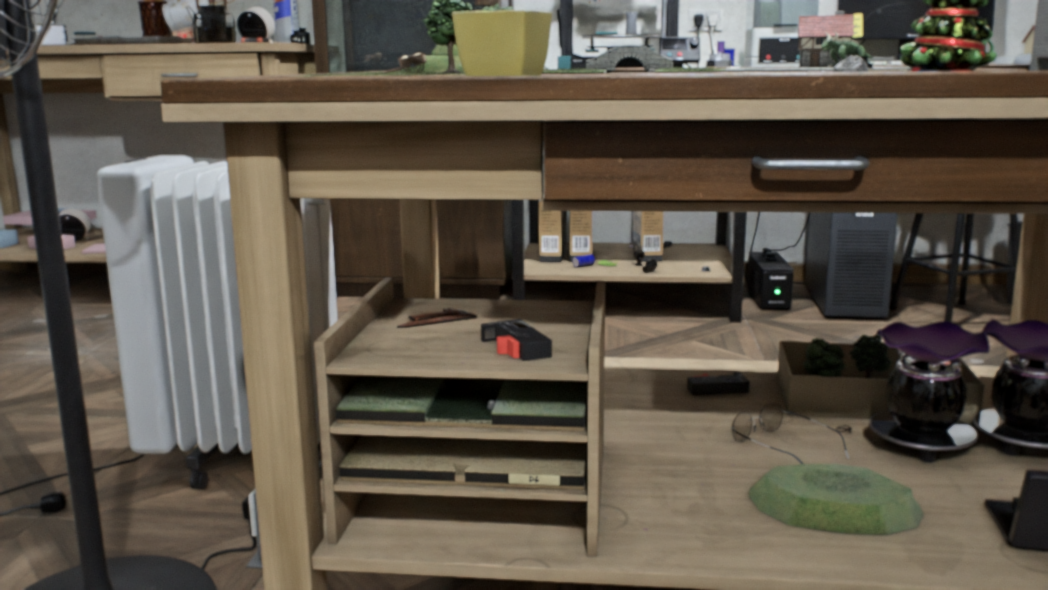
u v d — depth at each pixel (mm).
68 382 1250
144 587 1381
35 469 1870
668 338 2703
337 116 911
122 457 1922
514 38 983
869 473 1231
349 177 998
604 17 3239
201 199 1625
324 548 1124
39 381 2394
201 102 924
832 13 3154
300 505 1080
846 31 1571
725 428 1477
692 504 1225
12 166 3581
